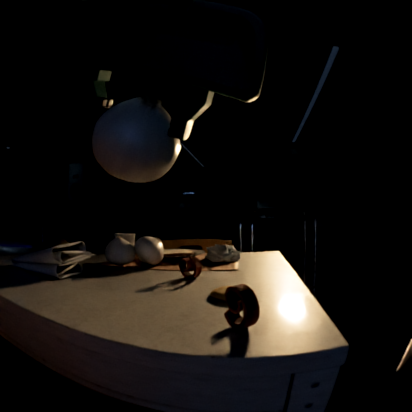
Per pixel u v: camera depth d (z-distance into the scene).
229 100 4.350
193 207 2.612
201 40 0.156
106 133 0.183
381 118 3.630
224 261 0.682
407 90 2.412
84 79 3.157
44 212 3.097
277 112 4.831
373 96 3.483
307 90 3.756
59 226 3.003
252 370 0.170
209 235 2.107
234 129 5.932
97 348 0.203
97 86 0.203
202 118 5.211
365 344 1.018
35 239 2.942
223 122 5.467
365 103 3.846
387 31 1.675
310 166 9.788
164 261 0.714
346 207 3.453
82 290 0.367
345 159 6.460
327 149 6.613
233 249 0.715
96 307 0.294
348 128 5.375
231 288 0.248
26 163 6.439
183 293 0.386
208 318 0.274
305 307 0.274
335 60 2.700
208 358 0.180
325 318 0.226
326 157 6.602
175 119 0.194
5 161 4.732
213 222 2.109
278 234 9.979
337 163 6.514
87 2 1.614
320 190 10.270
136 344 0.200
